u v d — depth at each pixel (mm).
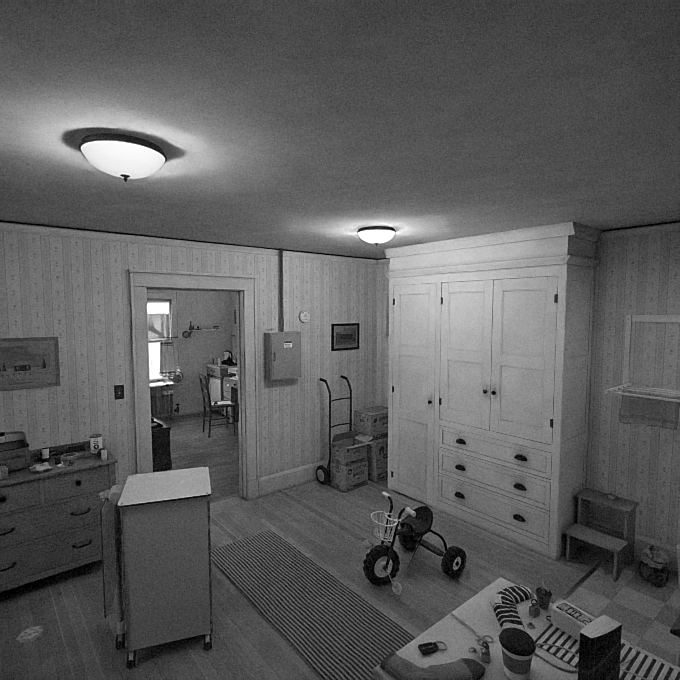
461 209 2639
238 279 4062
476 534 3622
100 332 3374
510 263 3369
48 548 2872
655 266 3092
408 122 1413
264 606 2729
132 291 3478
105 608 2240
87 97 1245
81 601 2793
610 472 3377
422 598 2820
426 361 4087
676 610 2705
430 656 1230
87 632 2524
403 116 1369
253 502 4227
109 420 3450
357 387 5120
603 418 3397
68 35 964
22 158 1746
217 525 3777
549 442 3228
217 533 3641
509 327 3436
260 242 3926
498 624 1355
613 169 1888
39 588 2924
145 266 3555
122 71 1110
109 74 1124
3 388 2999
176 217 2862
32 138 1542
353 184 2111
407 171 1913
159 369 7393
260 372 4287
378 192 2256
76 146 1618
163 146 1619
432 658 1223
